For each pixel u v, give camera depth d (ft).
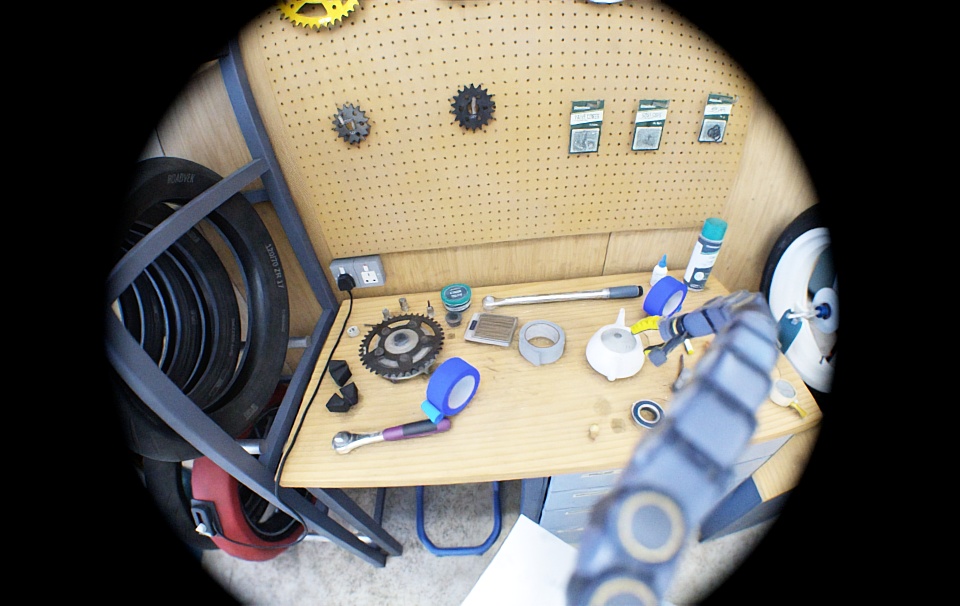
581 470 1.966
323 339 3.102
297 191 2.691
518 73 2.130
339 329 3.093
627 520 0.612
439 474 1.967
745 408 0.759
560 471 1.958
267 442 2.207
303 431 2.272
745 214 2.922
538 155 2.521
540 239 3.092
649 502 0.623
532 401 2.300
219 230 2.293
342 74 2.083
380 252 3.065
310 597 3.578
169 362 2.726
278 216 2.649
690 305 2.883
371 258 3.098
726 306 1.346
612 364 2.176
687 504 0.626
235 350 2.694
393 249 3.048
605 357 2.263
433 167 2.562
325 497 2.416
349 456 2.103
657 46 1.976
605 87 2.186
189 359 2.666
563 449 2.012
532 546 1.711
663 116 2.266
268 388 2.452
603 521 0.654
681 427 0.727
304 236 2.859
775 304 3.026
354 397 2.369
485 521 4.217
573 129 2.349
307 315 3.637
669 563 0.560
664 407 2.146
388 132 2.370
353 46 1.970
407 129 2.366
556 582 1.560
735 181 2.700
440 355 2.717
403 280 3.360
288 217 2.661
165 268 2.564
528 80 2.175
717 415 0.734
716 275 3.427
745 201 2.830
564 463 1.944
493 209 2.816
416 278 3.348
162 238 1.409
